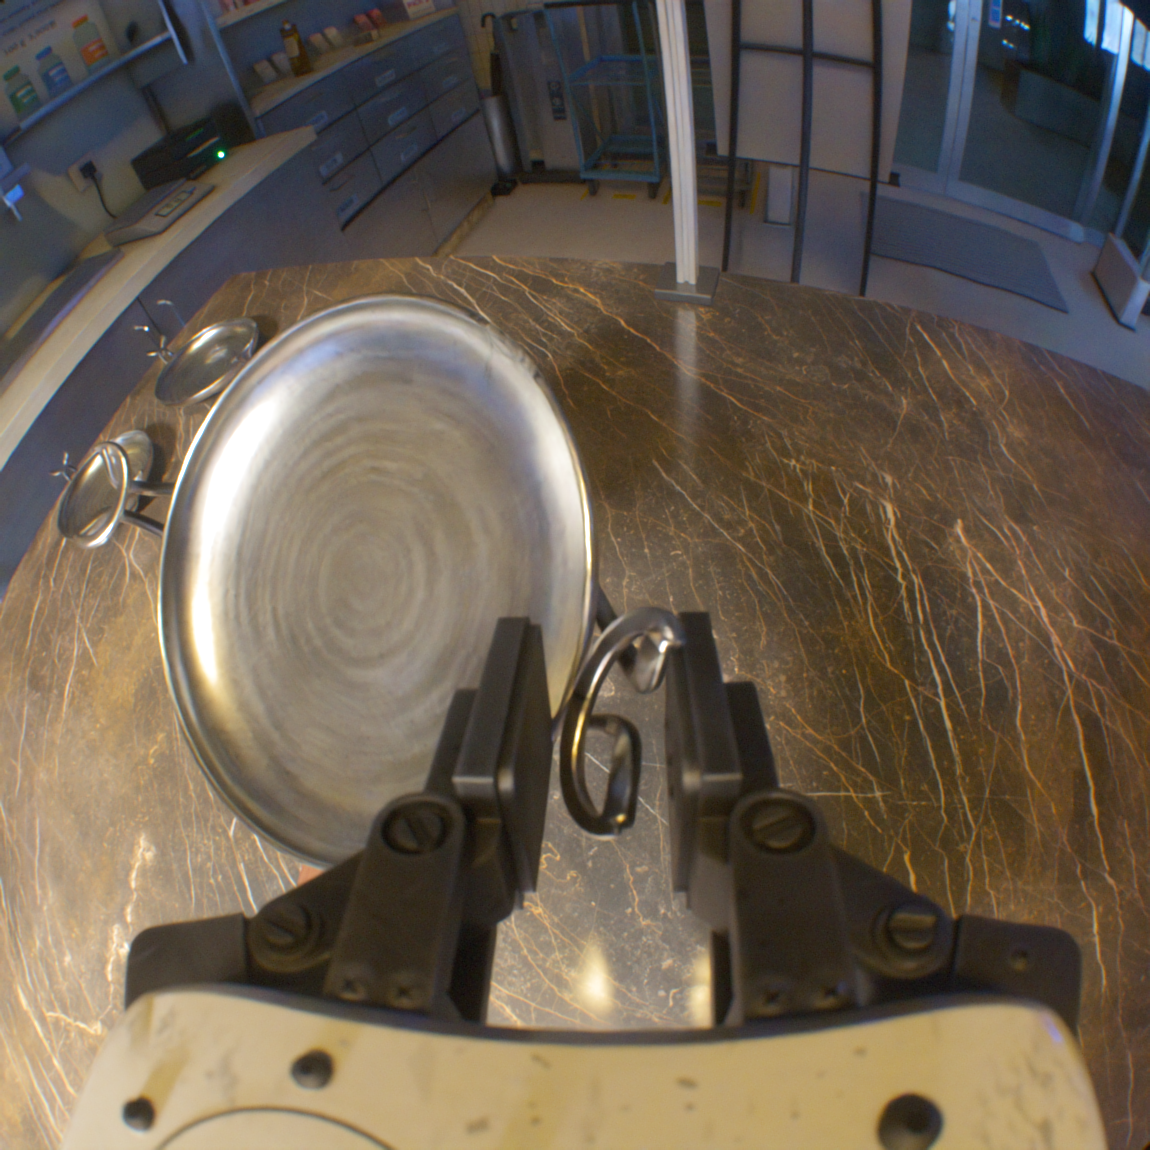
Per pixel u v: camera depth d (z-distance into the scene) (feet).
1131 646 1.142
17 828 1.336
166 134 3.723
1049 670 1.172
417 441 0.541
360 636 0.555
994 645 1.232
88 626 1.667
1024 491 1.413
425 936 0.195
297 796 0.544
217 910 1.188
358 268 2.399
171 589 0.598
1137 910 0.832
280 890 1.203
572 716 0.352
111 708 1.500
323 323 0.530
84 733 1.472
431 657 0.522
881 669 1.261
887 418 1.594
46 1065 0.937
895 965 0.177
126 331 2.866
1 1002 1.031
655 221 7.150
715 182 6.902
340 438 0.578
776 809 0.234
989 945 0.177
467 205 7.050
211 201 3.043
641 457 1.635
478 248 7.346
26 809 1.367
